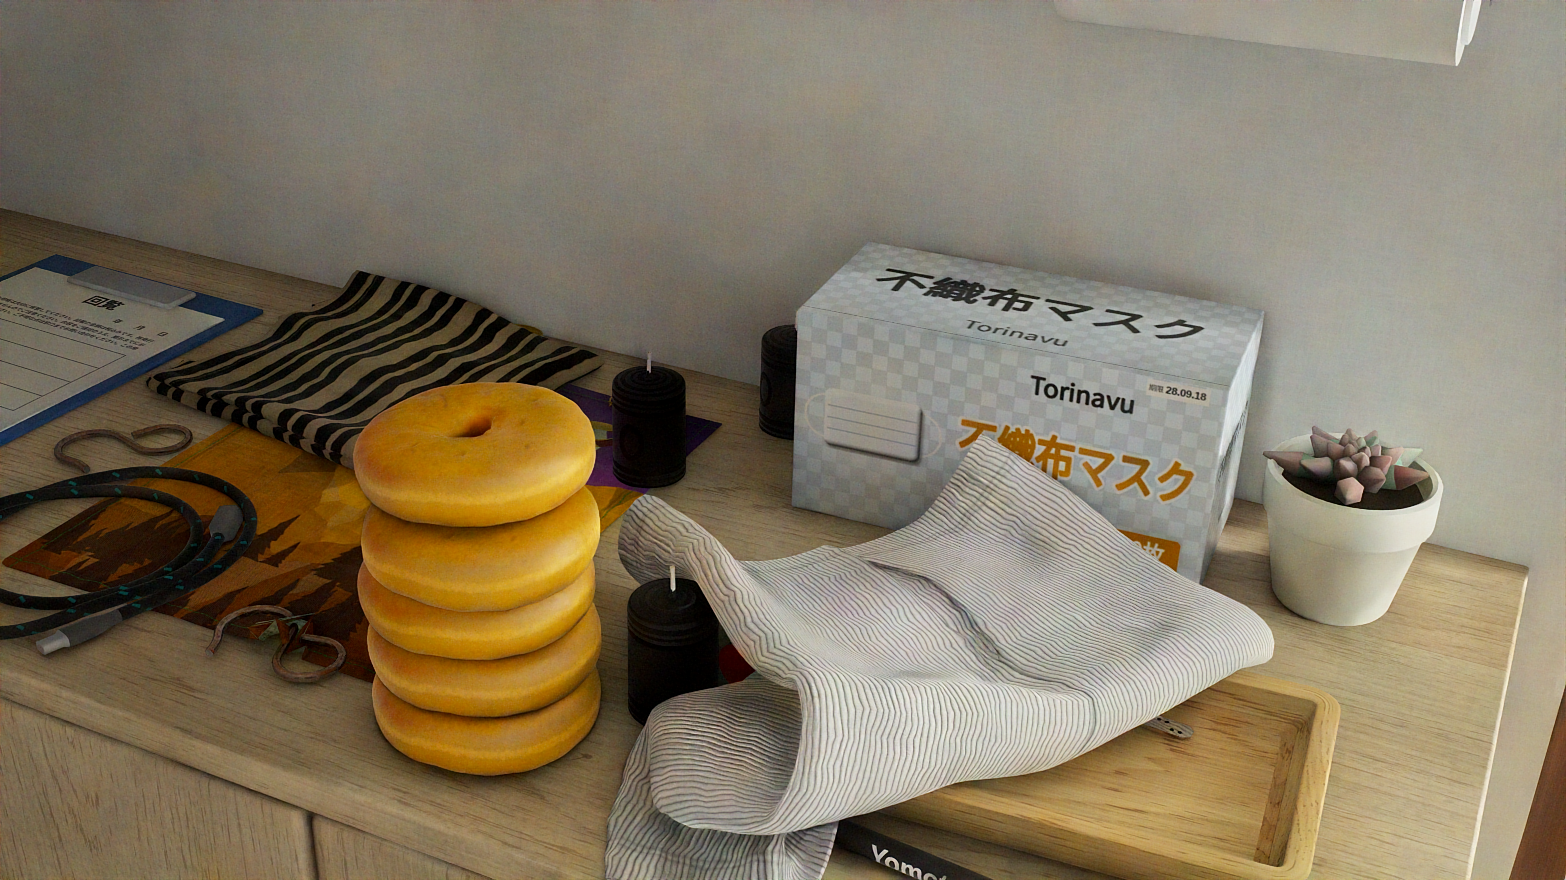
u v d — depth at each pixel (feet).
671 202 3.061
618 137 3.053
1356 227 2.570
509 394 2.169
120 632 2.414
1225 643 2.239
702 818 1.956
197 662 2.358
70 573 2.534
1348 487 2.401
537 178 3.162
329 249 3.447
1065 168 2.725
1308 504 2.411
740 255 3.045
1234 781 2.148
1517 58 2.383
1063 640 2.253
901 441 2.635
